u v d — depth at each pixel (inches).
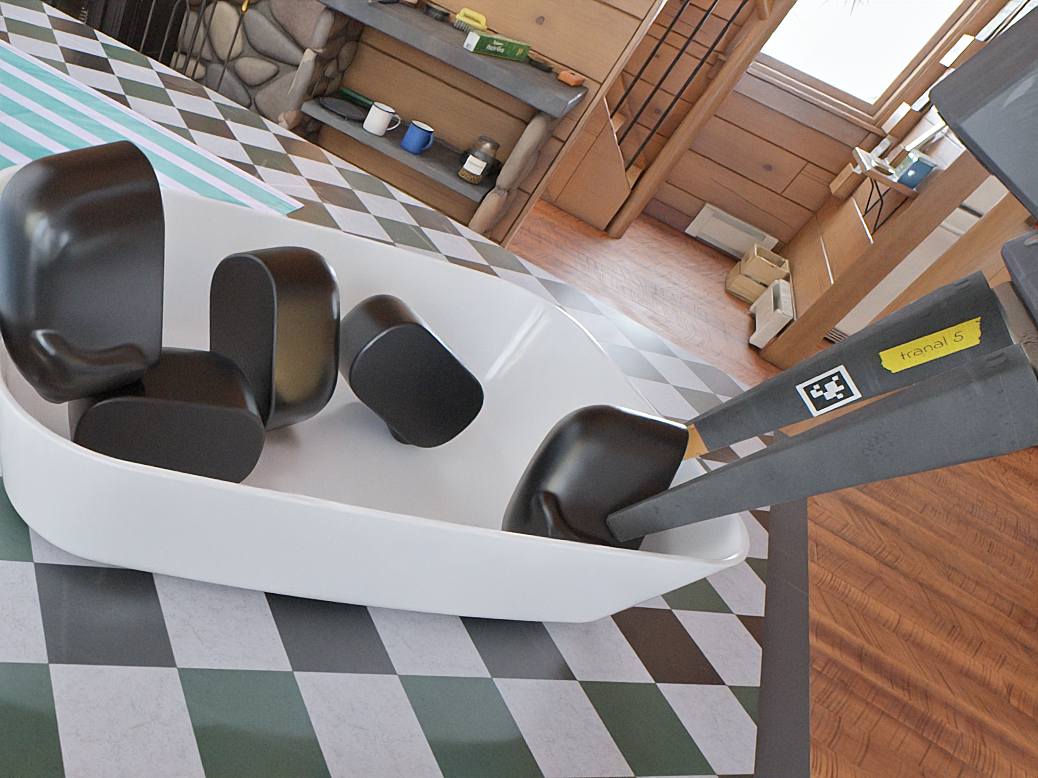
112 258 10.10
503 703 12.99
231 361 13.21
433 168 106.32
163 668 11.54
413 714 12.29
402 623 13.56
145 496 10.31
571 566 11.94
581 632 14.78
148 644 11.75
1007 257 10.53
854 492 116.62
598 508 13.52
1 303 10.91
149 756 10.55
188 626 12.19
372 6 98.30
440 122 115.66
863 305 157.08
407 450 16.62
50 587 11.94
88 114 24.97
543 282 26.59
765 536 19.34
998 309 10.90
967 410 9.52
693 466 14.38
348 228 24.73
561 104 93.60
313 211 24.85
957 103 8.93
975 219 141.94
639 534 13.12
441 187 120.30
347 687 12.28
